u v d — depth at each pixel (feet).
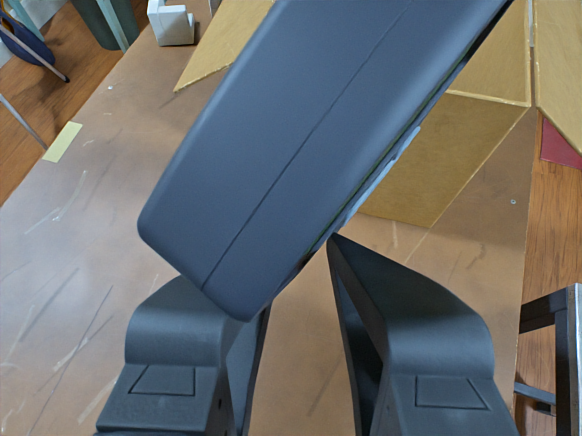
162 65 1.922
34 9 6.218
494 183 1.561
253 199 0.186
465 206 1.514
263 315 0.380
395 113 0.169
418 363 0.224
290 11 0.177
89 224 1.510
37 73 5.916
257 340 0.360
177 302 0.255
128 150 1.677
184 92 1.832
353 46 0.172
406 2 0.169
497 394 0.215
